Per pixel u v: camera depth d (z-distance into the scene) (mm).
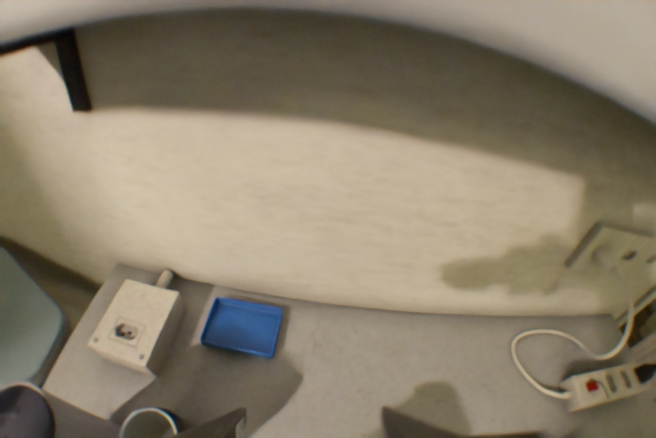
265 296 442
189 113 255
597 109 205
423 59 209
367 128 255
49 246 448
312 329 406
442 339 409
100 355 302
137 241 394
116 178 314
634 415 273
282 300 440
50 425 126
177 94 242
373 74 222
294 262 386
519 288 396
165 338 334
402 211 314
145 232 377
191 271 427
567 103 209
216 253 390
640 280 374
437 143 257
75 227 392
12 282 350
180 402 292
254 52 215
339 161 280
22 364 257
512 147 249
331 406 319
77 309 654
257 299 435
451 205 303
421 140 257
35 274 560
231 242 371
